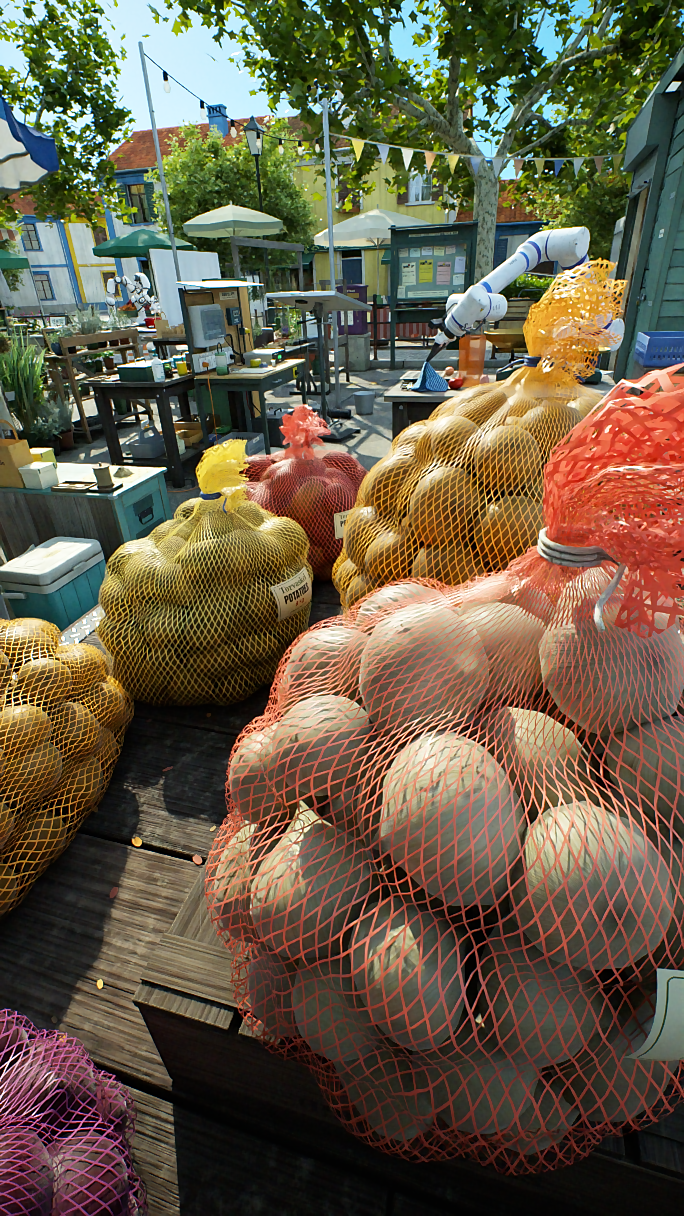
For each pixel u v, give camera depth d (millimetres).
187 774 632
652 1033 180
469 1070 209
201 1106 378
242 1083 344
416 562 471
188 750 665
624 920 173
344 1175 343
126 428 6093
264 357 4371
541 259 2550
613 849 178
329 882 220
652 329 4938
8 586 2284
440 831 183
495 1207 329
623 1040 196
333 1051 229
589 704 200
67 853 549
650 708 197
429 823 187
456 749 204
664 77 4797
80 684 597
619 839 181
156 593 687
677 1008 176
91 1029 417
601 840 180
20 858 503
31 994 440
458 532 451
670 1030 179
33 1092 304
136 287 8771
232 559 657
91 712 606
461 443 456
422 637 232
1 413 4708
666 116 4920
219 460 692
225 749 664
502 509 421
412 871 196
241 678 711
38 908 501
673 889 197
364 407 6147
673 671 208
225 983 329
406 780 199
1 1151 254
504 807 194
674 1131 265
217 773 632
